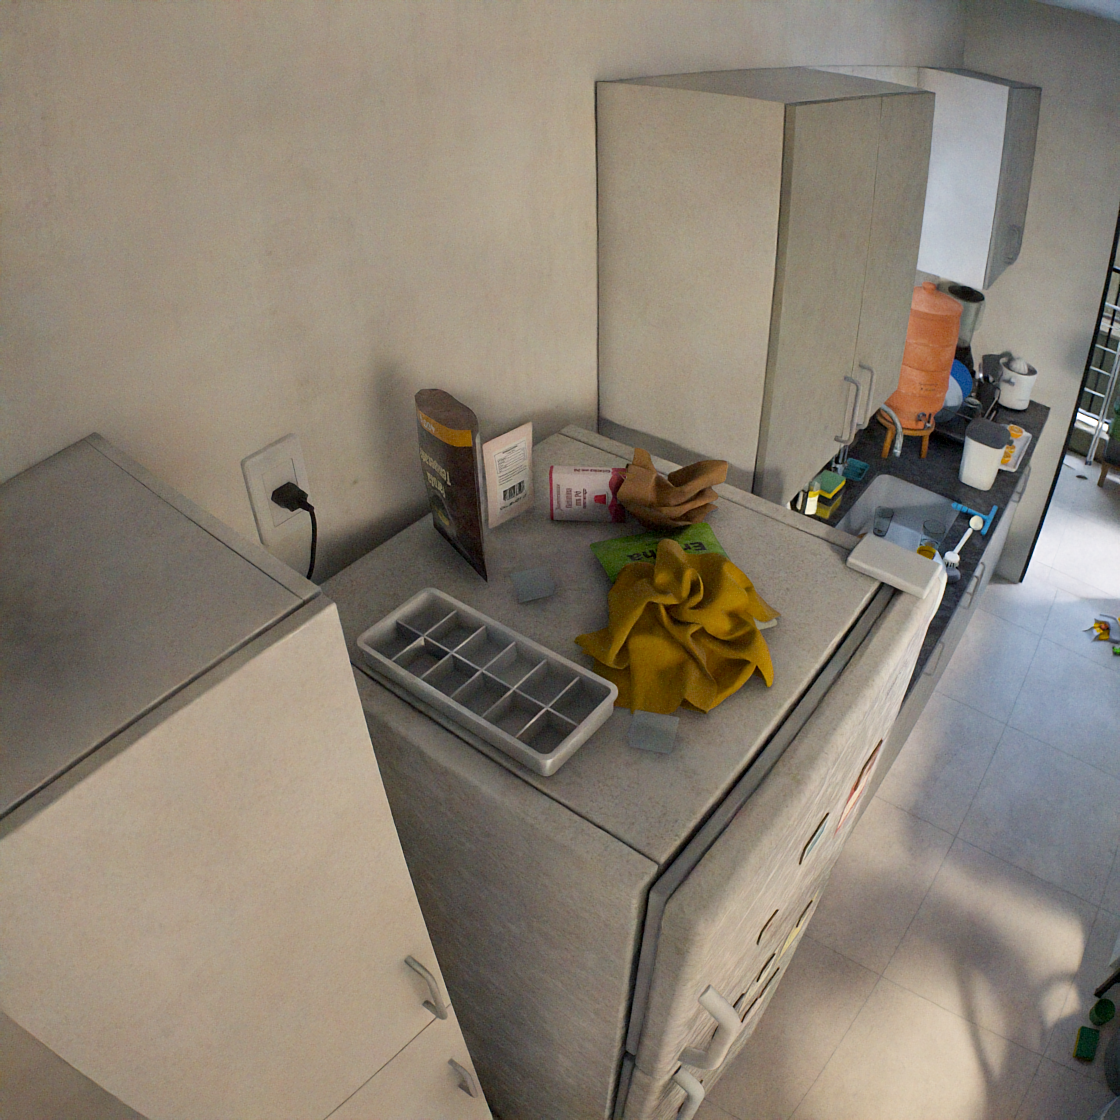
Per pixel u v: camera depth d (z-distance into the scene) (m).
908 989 2.115
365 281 0.968
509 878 0.863
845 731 0.828
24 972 0.421
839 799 0.997
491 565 1.055
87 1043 0.483
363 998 0.778
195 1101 0.611
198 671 0.496
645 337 1.321
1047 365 2.966
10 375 0.662
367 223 0.933
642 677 0.883
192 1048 0.585
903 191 1.402
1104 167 2.384
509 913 0.922
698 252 1.175
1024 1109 1.728
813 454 1.475
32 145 0.582
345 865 0.667
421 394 0.978
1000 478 2.613
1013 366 2.948
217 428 0.886
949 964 2.159
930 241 2.454
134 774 0.457
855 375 1.518
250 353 0.882
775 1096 1.904
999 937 2.203
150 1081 0.553
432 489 1.014
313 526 0.961
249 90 0.732
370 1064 0.853
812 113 0.997
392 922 0.764
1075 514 3.974
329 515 1.075
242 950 0.596
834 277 1.257
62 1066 0.978
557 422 1.396
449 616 0.943
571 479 1.083
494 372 1.223
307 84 0.781
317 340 0.949
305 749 0.576
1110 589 3.479
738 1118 1.863
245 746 0.526
